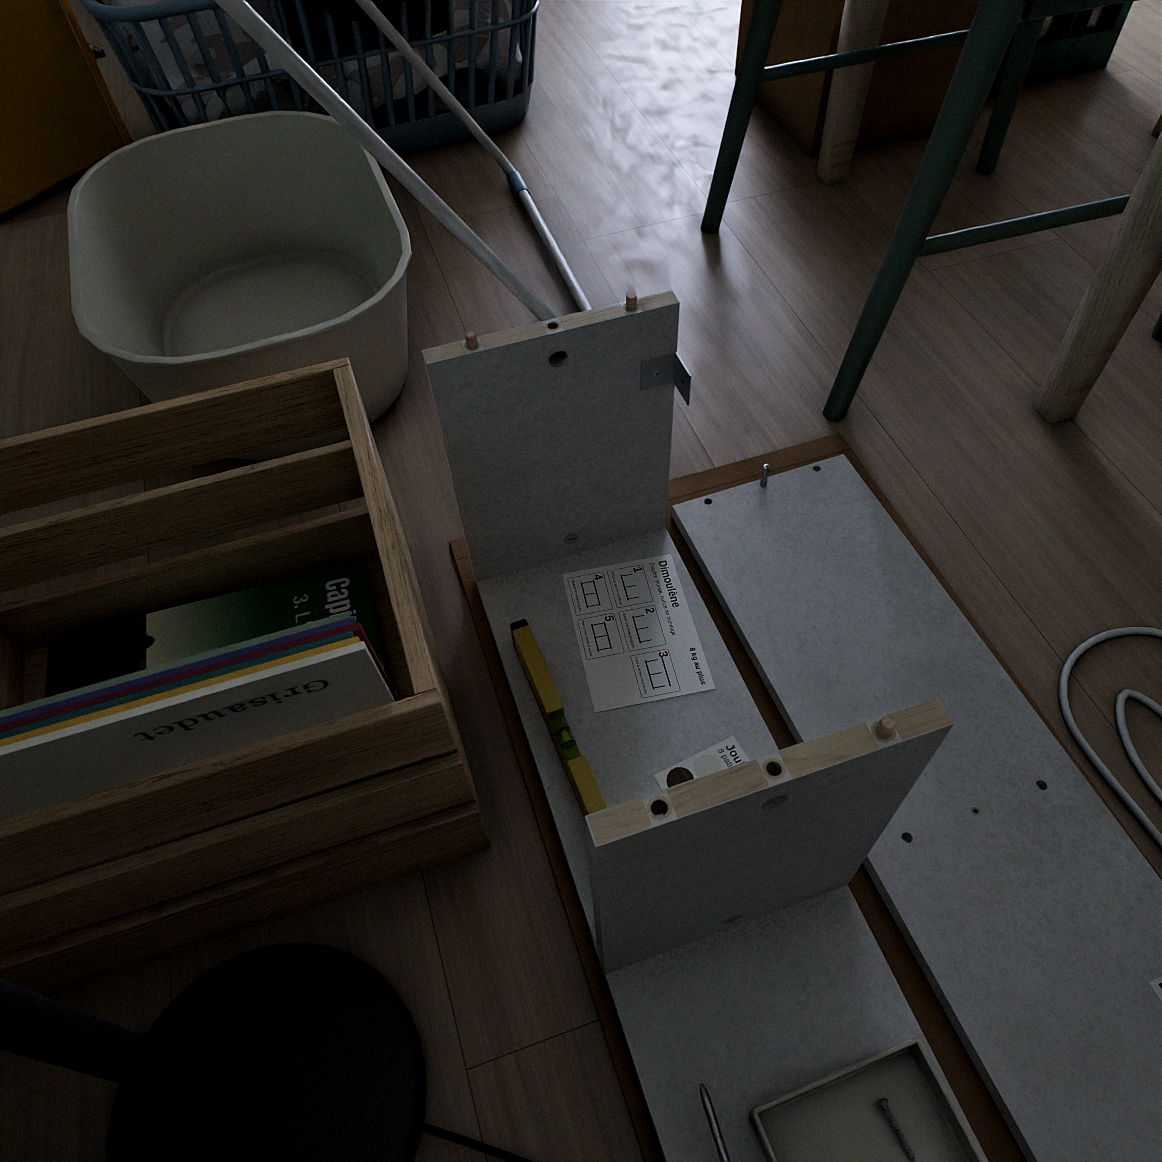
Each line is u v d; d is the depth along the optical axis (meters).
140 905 0.582
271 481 0.748
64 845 0.495
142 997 0.644
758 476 0.917
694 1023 0.604
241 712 0.454
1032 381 0.991
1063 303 1.069
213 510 0.752
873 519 0.857
